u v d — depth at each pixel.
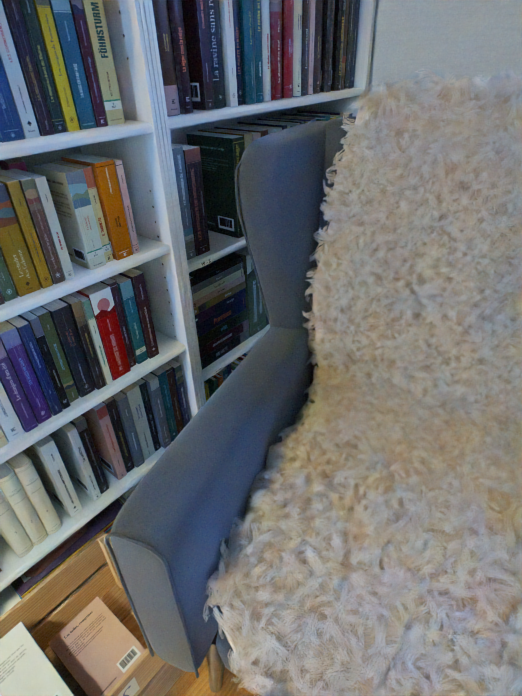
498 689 0.527
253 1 0.913
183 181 0.927
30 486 0.883
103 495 1.055
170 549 0.578
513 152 0.785
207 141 1.041
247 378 0.834
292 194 0.870
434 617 0.618
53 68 0.668
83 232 0.787
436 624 0.591
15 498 0.866
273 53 1.005
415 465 0.818
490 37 1.086
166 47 0.794
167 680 0.923
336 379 1.026
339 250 0.952
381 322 0.953
